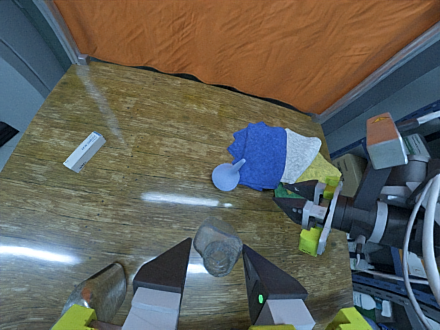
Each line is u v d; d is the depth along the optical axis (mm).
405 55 307
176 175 370
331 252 413
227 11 312
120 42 379
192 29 373
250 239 362
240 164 276
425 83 742
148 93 435
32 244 230
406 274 82
